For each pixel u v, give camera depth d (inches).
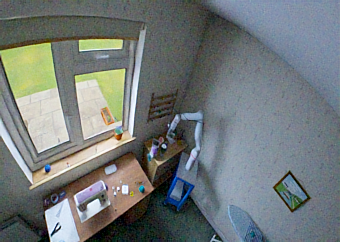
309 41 12.74
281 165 51.62
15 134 26.93
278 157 52.03
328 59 11.73
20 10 14.06
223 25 54.44
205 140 81.05
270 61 45.10
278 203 55.69
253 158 61.46
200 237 86.87
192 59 68.50
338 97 18.87
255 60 49.42
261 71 48.94
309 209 44.31
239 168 68.62
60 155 45.31
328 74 15.42
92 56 37.42
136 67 50.31
